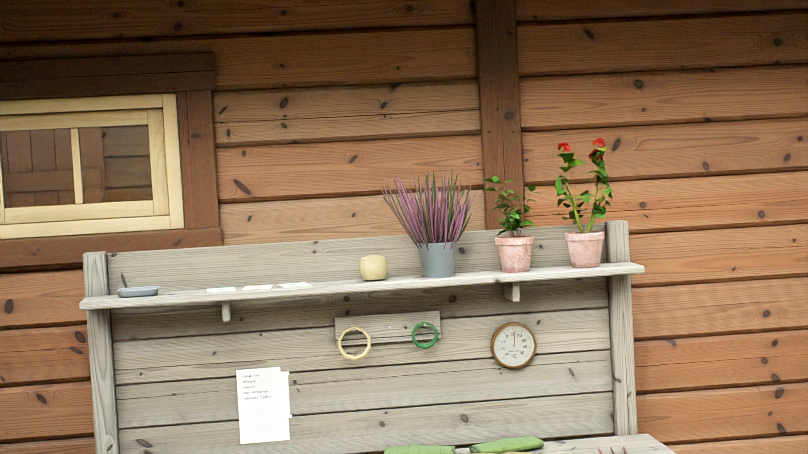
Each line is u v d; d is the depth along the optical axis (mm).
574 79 3971
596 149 3712
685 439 4073
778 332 4103
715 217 4047
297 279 3713
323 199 3908
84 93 3777
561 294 3808
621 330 3804
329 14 3871
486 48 3913
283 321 3714
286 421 3730
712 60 4020
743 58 4032
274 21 3853
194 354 3689
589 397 3835
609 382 3841
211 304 3687
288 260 3707
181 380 3874
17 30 3766
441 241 3617
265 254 3698
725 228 4087
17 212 3815
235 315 3696
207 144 3830
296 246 3708
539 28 3950
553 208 3984
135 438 3681
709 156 4035
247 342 3705
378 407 3761
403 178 3923
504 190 3616
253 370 3709
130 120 3840
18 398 3820
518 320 3797
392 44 3898
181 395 3691
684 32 4005
